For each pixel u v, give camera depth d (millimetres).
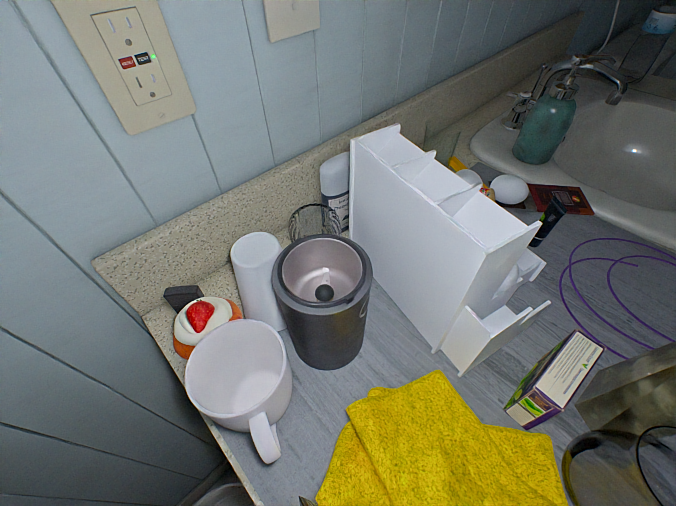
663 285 434
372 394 337
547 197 526
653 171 763
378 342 385
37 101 252
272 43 352
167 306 422
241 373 344
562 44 899
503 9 633
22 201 280
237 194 412
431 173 324
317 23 370
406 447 289
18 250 299
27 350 358
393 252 363
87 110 276
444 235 272
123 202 338
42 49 239
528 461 304
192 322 328
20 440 419
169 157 344
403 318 405
